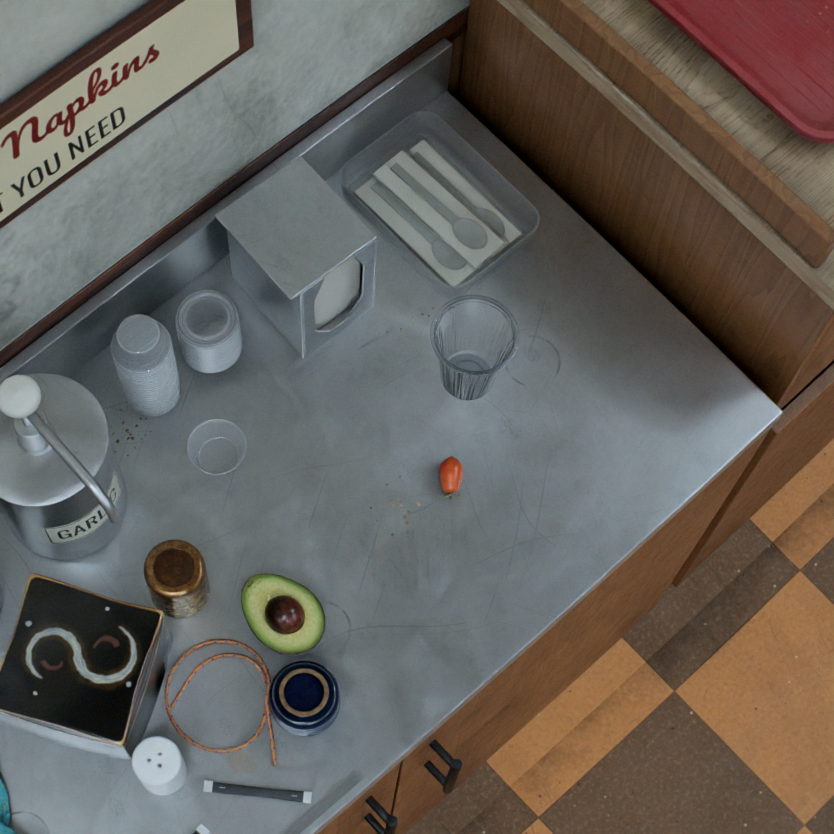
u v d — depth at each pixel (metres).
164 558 1.695
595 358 1.898
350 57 1.814
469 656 1.758
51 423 1.630
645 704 2.659
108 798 1.682
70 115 1.464
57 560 1.777
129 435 1.836
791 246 1.715
